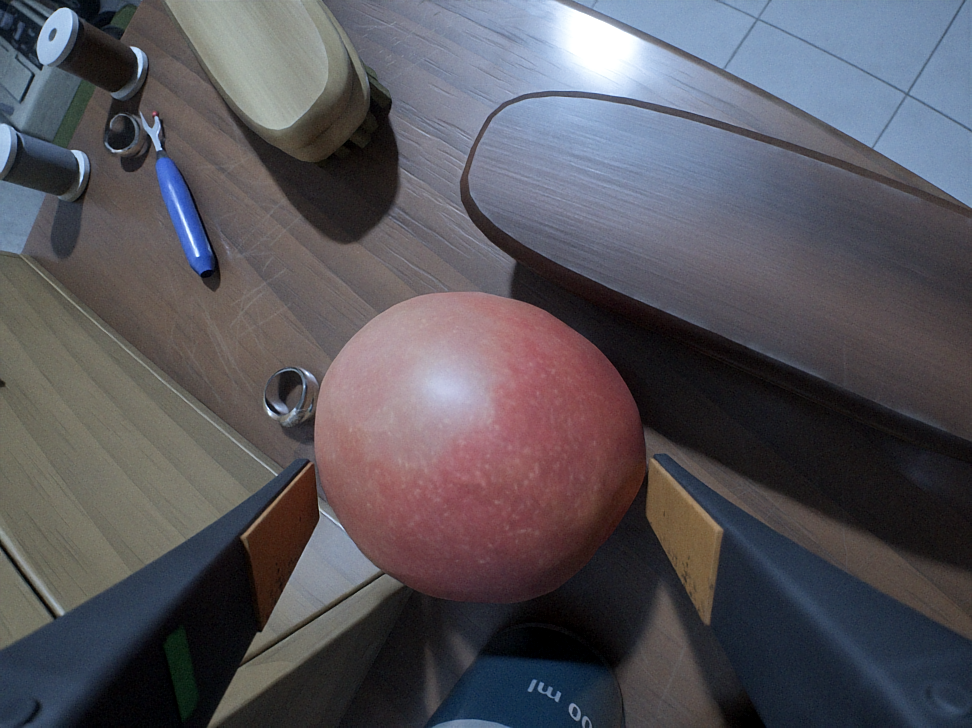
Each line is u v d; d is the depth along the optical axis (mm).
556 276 130
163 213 237
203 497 165
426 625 185
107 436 167
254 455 206
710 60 942
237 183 221
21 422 149
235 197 221
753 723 147
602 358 125
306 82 163
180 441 187
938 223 99
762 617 74
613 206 122
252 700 108
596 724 131
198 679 72
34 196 880
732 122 155
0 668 52
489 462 96
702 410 156
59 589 106
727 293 114
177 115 237
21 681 50
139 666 59
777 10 900
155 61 245
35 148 232
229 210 222
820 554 143
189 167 232
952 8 793
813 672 61
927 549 133
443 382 101
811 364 108
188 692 68
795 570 73
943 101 802
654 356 161
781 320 110
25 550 110
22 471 132
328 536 180
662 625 158
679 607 156
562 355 110
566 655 151
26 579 106
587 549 107
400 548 106
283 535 106
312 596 148
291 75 165
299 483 117
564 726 121
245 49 172
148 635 62
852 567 140
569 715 126
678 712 155
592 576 166
